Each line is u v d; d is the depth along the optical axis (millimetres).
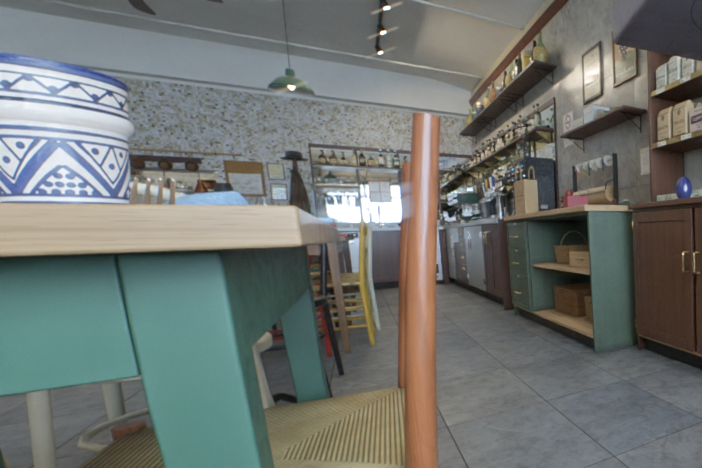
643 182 3061
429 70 5996
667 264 2237
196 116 4820
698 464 1289
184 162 4785
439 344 2749
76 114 277
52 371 229
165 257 255
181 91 4715
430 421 461
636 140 3077
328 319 2036
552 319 3013
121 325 246
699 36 430
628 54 3029
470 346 2695
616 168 3125
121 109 306
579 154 3817
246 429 288
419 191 431
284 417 607
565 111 3964
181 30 4441
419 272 439
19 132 261
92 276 236
